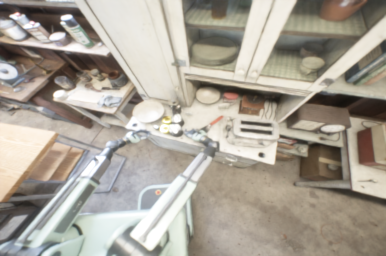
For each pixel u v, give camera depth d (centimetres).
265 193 154.0
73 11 103.7
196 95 114.0
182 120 101.0
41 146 92.8
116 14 57.1
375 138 88.6
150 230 43.2
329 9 47.3
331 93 92.8
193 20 57.3
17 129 101.1
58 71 150.1
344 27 47.6
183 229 56.9
